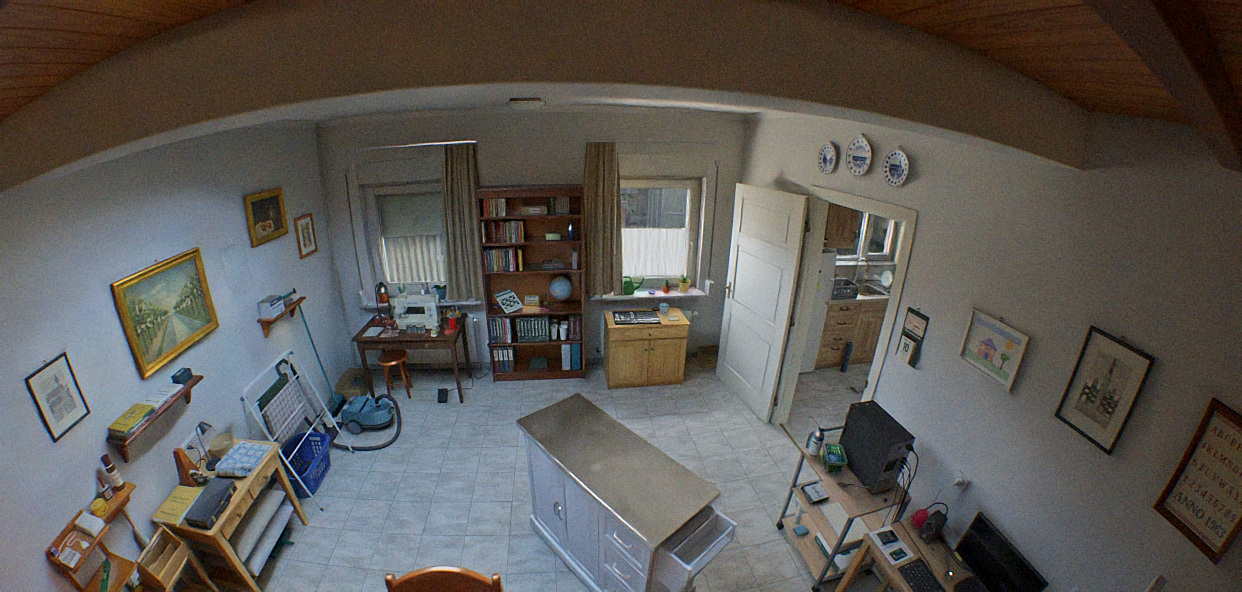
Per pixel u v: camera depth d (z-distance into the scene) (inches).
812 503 87.53
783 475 118.38
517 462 124.74
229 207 90.45
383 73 27.23
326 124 135.91
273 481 101.64
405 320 146.65
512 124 147.46
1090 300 39.10
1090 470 36.14
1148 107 23.16
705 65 30.19
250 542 67.23
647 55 29.46
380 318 153.76
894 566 56.95
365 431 132.53
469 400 155.38
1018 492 49.05
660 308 166.40
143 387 58.41
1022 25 21.45
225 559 64.71
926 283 74.98
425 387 162.06
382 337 139.89
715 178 164.31
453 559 89.34
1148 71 16.36
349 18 25.27
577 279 170.89
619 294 170.00
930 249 73.45
